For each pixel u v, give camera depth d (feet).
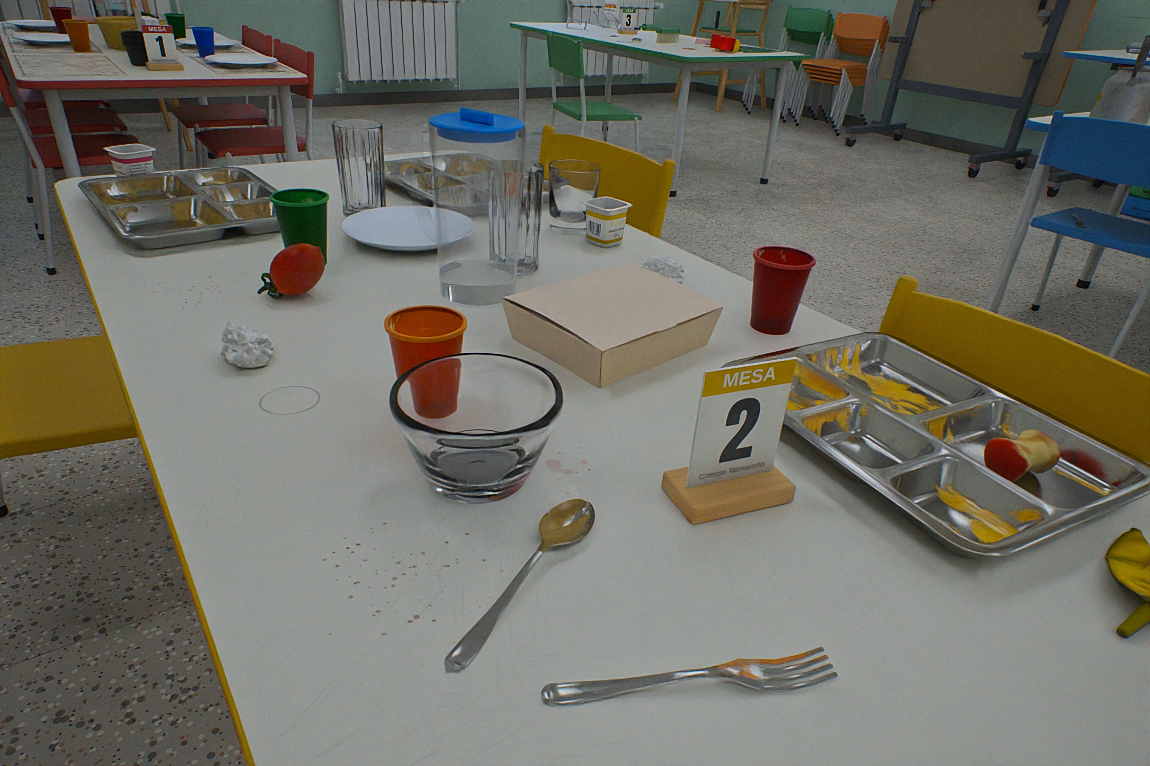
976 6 15.134
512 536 1.927
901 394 2.718
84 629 4.014
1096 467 2.304
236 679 1.510
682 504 2.034
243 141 8.922
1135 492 2.096
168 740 3.493
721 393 1.932
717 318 2.915
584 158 5.400
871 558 1.938
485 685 1.530
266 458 2.155
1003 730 1.516
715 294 3.456
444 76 18.044
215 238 3.642
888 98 16.869
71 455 5.317
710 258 9.763
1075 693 1.608
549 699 1.500
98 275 3.214
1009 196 13.593
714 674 1.545
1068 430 2.376
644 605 1.747
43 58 8.073
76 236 3.598
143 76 7.583
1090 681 1.639
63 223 9.404
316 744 1.398
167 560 4.483
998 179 14.747
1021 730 1.519
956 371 2.686
